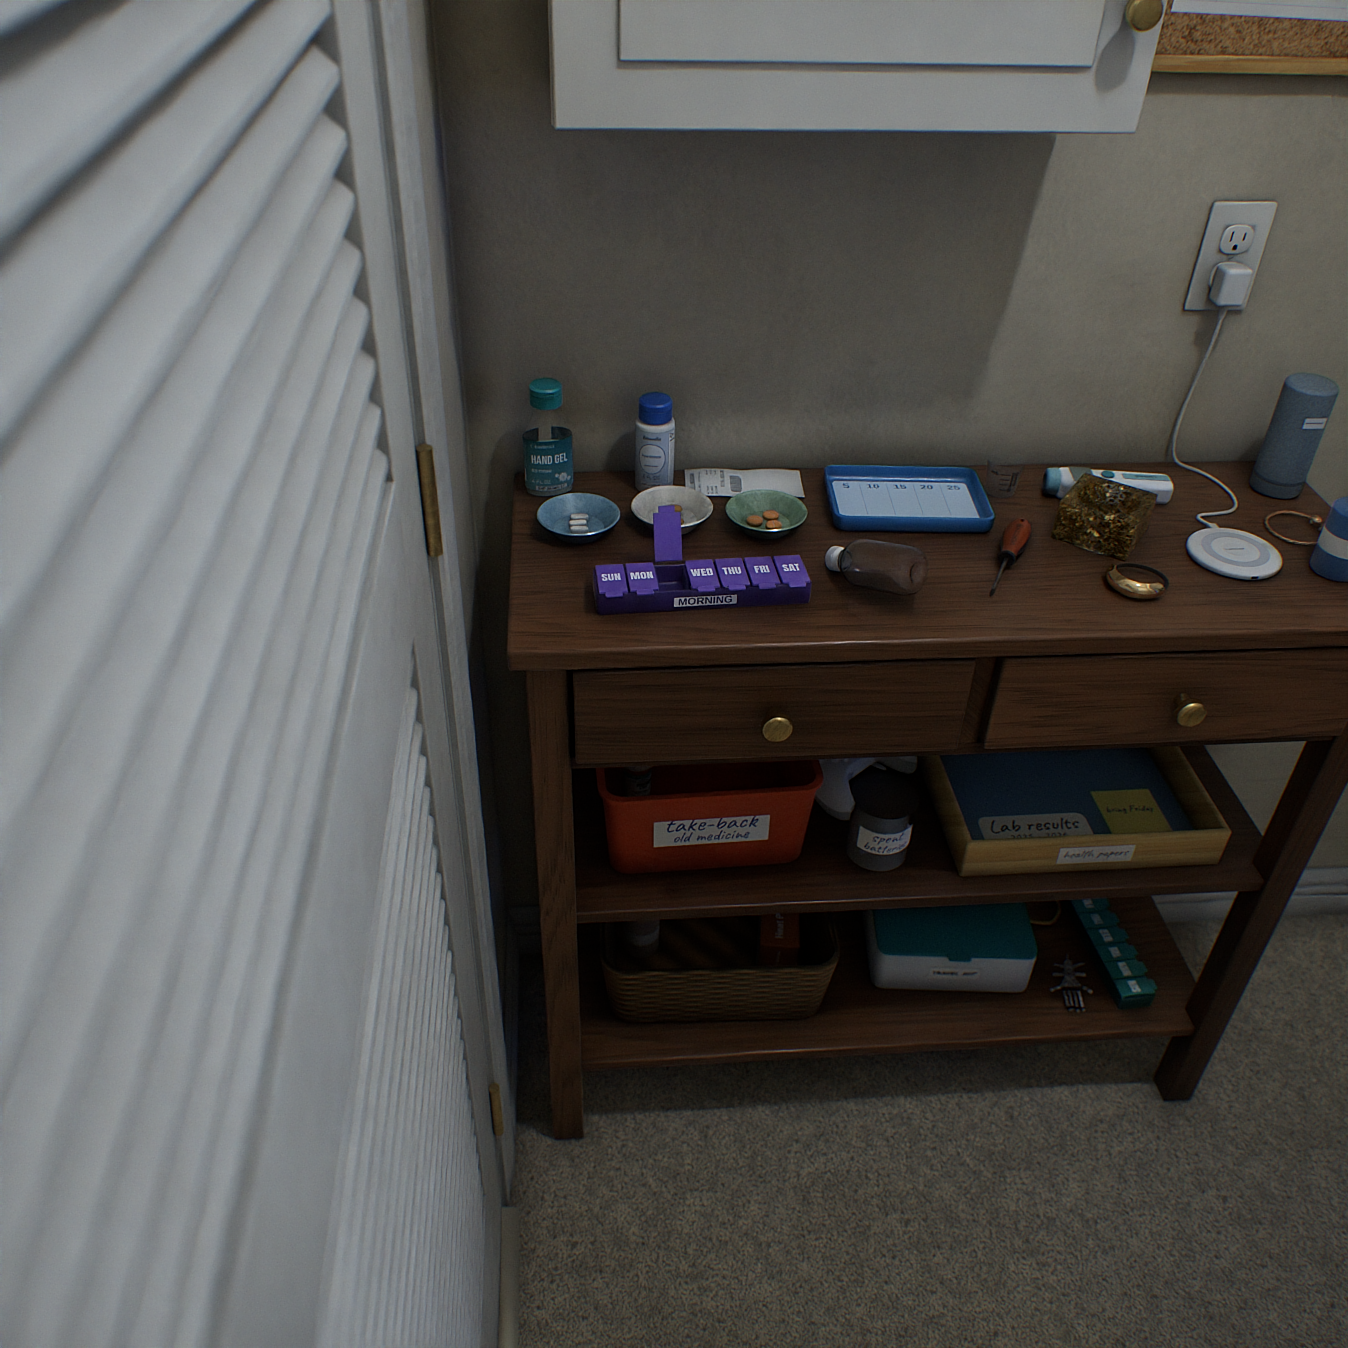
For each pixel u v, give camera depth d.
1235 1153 1.619
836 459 1.396
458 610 1.033
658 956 1.649
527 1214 1.530
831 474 1.361
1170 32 1.136
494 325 1.267
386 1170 0.685
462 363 1.289
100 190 0.319
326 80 0.598
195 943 0.368
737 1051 1.542
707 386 1.328
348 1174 0.580
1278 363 1.367
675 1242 1.506
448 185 1.177
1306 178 1.241
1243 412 1.402
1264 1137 1.639
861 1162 1.598
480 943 1.232
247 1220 0.389
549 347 1.286
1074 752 1.571
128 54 0.328
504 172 1.175
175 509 0.376
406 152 0.787
